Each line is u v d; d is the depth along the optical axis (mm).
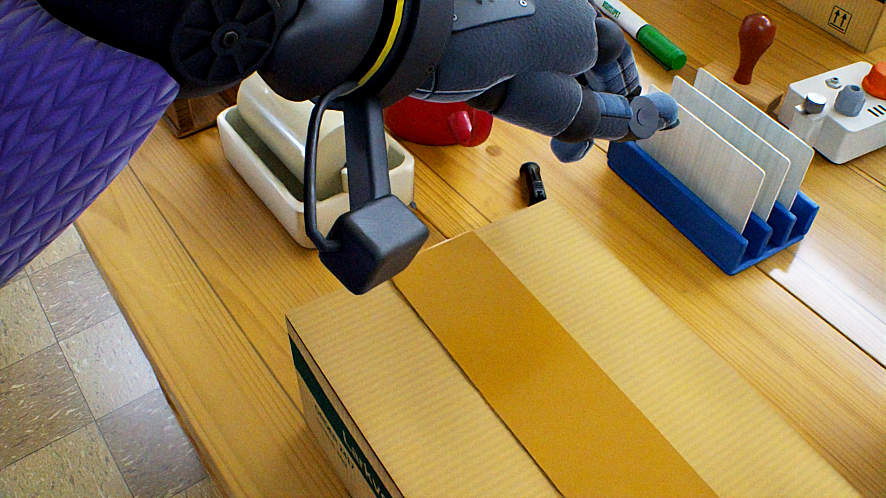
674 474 283
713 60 638
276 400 405
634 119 307
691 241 487
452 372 314
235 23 181
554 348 322
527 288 346
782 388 414
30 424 1423
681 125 474
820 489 280
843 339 437
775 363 425
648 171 499
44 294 1644
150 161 536
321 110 220
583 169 535
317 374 322
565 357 319
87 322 1593
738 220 461
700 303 455
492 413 301
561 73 283
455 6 260
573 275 352
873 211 514
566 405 303
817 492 279
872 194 526
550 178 528
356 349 322
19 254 201
